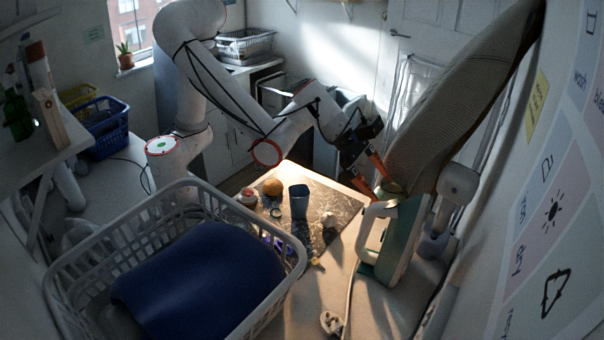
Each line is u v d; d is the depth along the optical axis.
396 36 1.698
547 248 0.170
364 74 2.085
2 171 0.446
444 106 0.608
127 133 1.278
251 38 2.121
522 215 0.277
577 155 0.163
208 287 0.540
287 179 1.074
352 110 2.085
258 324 0.552
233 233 0.639
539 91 0.369
